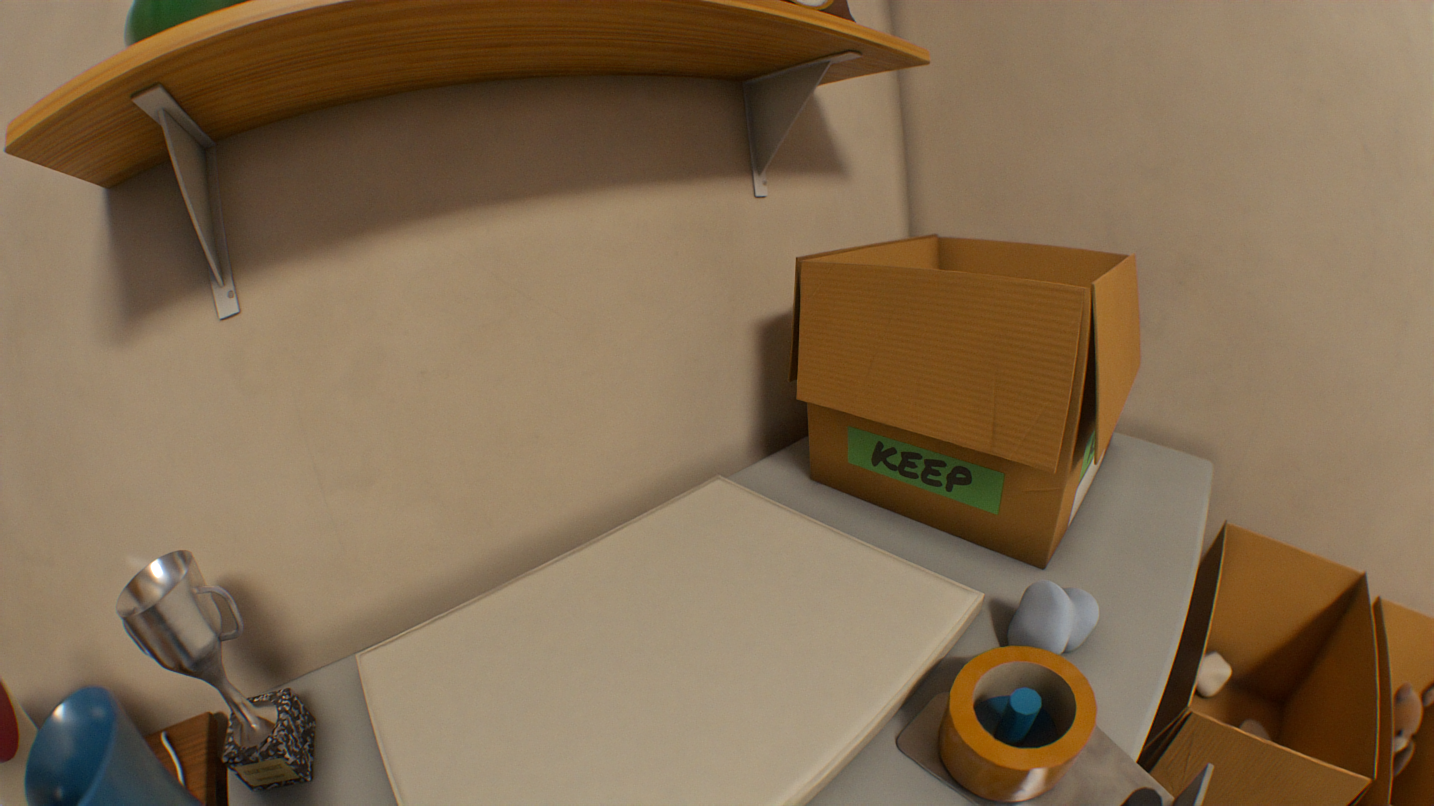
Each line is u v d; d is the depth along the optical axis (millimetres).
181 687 311
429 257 450
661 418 684
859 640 409
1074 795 246
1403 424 295
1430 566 238
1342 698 271
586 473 631
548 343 559
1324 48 229
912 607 435
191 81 157
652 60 477
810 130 723
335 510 438
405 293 443
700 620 454
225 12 131
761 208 702
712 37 422
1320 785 180
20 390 151
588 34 364
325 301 391
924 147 848
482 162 455
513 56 376
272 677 399
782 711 353
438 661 412
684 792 295
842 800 293
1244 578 541
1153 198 570
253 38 161
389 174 398
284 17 161
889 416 536
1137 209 598
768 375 791
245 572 373
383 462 465
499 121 452
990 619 426
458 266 472
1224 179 466
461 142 435
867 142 810
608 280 586
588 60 438
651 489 702
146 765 87
